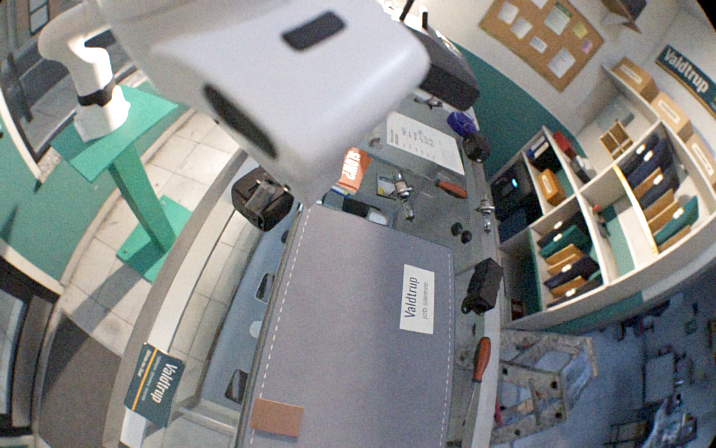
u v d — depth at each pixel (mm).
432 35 635
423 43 616
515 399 1312
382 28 65
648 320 2543
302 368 239
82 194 805
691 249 386
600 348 1926
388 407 243
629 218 917
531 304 1561
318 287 288
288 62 57
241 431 207
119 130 476
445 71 665
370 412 235
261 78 56
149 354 204
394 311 304
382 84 66
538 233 1508
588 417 1394
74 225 793
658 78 551
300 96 59
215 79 53
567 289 1193
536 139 1651
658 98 506
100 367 703
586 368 681
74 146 400
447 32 1246
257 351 258
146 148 1236
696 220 384
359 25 63
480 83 1475
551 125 1513
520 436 681
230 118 71
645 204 695
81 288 820
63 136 393
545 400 795
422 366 279
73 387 567
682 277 462
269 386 219
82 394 579
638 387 1999
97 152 426
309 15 58
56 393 482
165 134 1367
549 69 1167
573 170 1276
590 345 738
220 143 1542
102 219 1015
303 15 57
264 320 277
